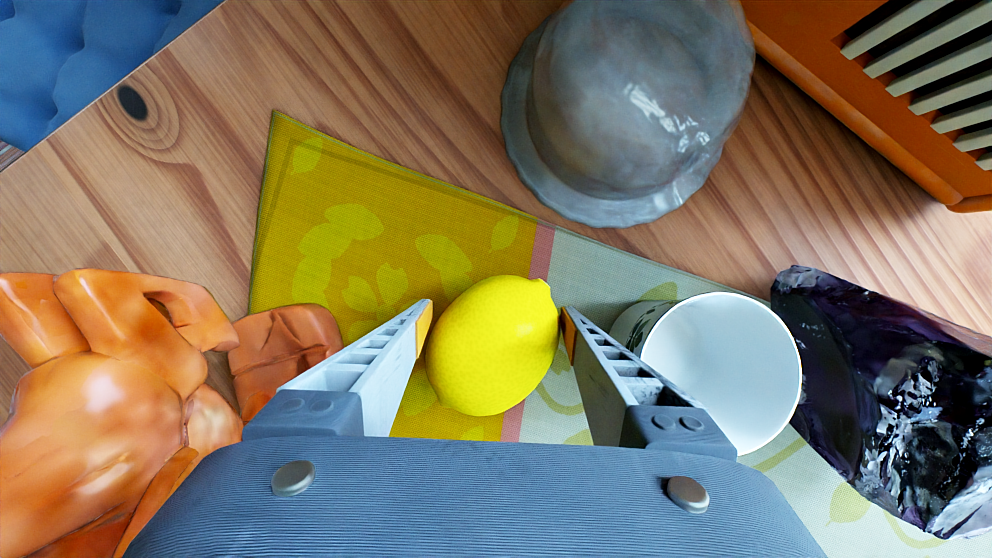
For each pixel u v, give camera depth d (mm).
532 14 192
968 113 148
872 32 146
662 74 193
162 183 197
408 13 193
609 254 197
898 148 179
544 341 151
